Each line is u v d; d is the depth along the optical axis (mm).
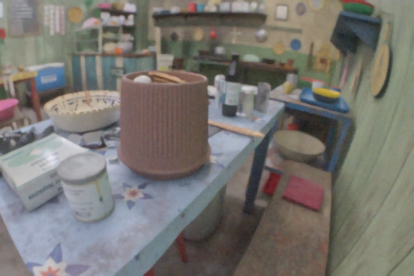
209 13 3883
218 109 806
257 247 584
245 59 3703
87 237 236
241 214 1279
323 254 549
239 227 1177
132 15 4060
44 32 2795
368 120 758
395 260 270
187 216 332
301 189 841
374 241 390
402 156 391
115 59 2660
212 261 951
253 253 563
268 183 1600
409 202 302
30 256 186
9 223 218
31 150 322
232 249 1027
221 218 1238
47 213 256
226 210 1306
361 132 828
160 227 273
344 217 701
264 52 3725
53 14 2792
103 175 254
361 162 718
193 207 342
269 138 1041
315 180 937
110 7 3767
